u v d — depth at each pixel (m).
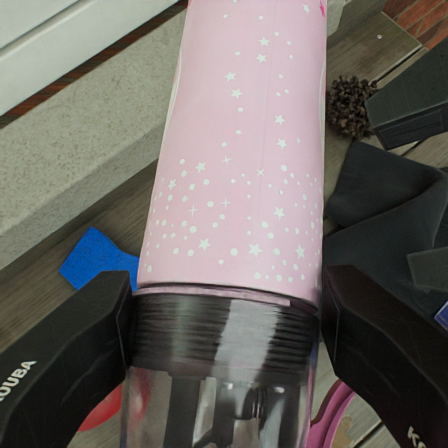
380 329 0.096
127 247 0.488
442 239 0.466
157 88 0.406
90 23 0.376
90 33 0.384
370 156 0.504
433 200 0.445
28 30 0.347
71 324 0.101
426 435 0.084
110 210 0.505
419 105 0.109
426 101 0.109
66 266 0.457
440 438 0.079
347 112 0.488
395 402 0.094
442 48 0.108
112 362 0.110
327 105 0.511
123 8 0.387
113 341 0.108
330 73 0.550
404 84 0.112
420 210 0.438
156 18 0.458
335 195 0.488
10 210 0.373
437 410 0.080
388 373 0.095
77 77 0.438
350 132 0.503
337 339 0.111
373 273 0.451
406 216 0.436
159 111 0.398
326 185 0.499
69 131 0.396
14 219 0.371
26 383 0.083
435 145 0.507
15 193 0.378
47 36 0.358
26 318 0.468
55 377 0.090
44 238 0.425
